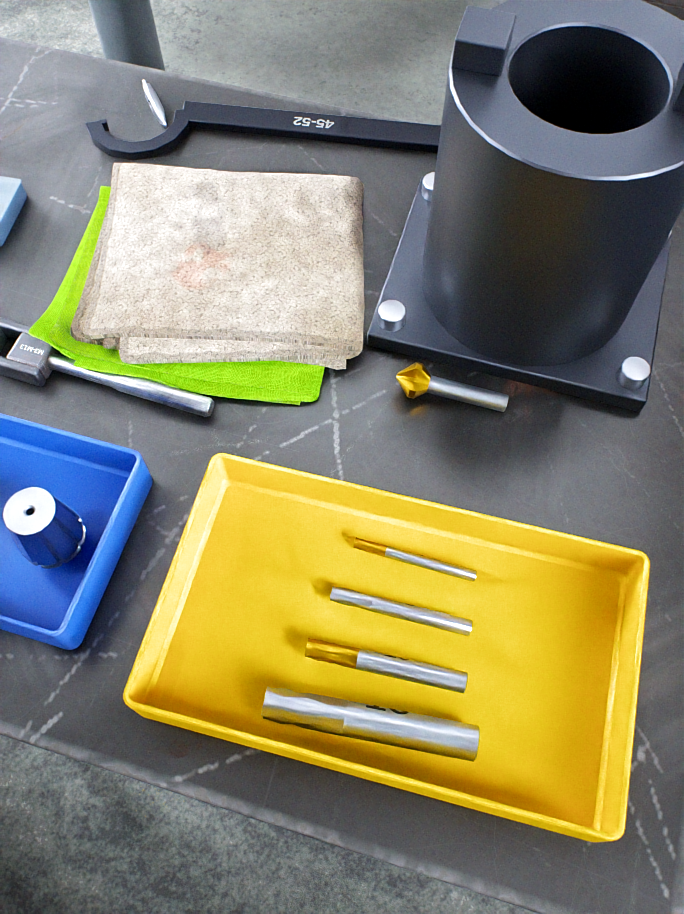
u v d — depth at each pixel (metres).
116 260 0.500
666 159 0.345
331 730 0.376
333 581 0.421
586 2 0.392
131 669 0.404
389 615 0.407
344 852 1.160
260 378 0.474
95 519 0.437
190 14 1.996
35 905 1.132
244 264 0.495
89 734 0.390
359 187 0.519
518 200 0.365
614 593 0.418
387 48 1.936
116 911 1.128
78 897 1.136
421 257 0.505
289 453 0.458
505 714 0.391
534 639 0.407
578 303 0.417
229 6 2.009
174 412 0.470
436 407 0.471
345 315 0.480
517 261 0.396
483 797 0.374
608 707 0.392
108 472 0.450
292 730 0.388
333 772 0.382
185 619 0.413
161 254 0.499
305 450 0.459
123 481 0.448
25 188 0.549
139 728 0.391
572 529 0.436
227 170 0.556
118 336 0.475
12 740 1.231
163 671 0.401
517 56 0.384
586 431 0.463
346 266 0.496
